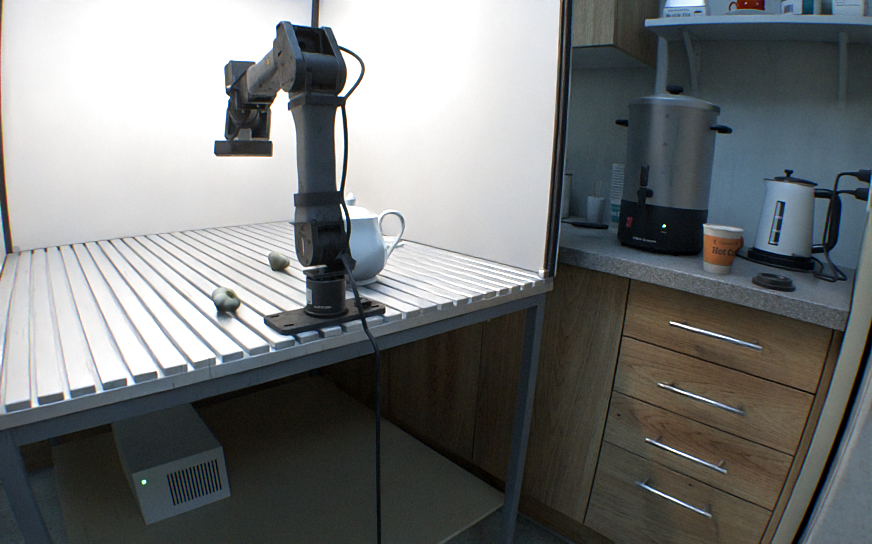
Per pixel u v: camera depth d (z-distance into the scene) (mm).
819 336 802
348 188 1654
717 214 1425
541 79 1038
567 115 1009
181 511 1139
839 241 1164
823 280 962
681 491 1059
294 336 712
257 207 1702
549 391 1310
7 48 1037
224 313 777
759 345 861
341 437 1561
